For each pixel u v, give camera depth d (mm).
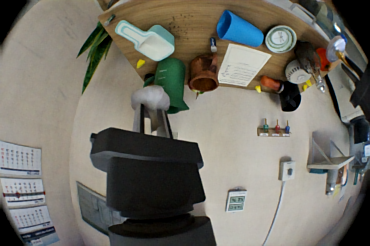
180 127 475
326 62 97
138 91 153
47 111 350
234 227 343
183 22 202
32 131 243
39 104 285
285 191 341
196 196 84
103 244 358
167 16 185
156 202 65
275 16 115
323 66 115
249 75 364
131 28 172
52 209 252
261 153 407
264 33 177
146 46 255
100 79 613
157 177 80
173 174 88
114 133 80
